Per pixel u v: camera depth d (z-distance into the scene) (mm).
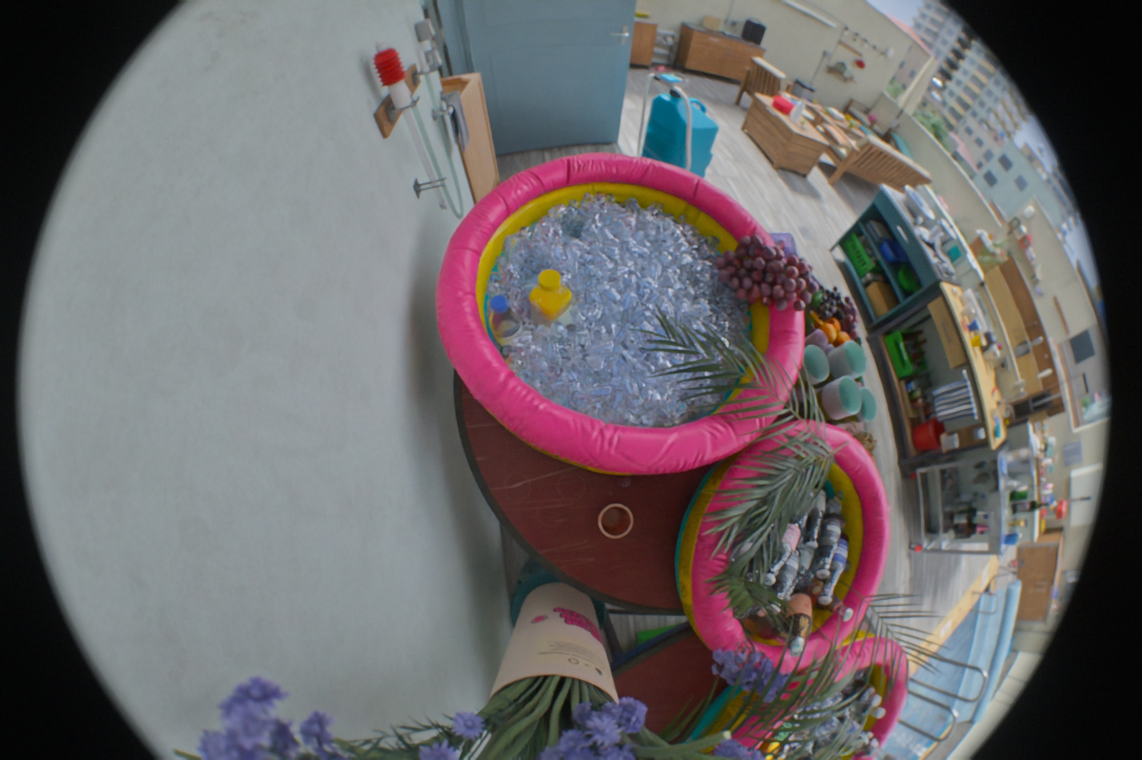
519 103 1668
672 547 662
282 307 275
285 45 135
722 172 2087
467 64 1303
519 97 1619
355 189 411
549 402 539
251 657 130
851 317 743
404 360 632
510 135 1928
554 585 804
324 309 361
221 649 103
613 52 1340
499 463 721
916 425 1322
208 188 133
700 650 580
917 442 1246
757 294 626
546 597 711
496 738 165
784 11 1570
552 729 178
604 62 1418
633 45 2474
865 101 2502
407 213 645
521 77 1464
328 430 358
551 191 770
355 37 261
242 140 152
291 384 292
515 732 168
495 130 1854
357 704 230
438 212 882
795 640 367
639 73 2792
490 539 1156
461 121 843
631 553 661
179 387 135
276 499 241
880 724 269
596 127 1980
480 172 1534
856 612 414
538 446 531
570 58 1369
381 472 485
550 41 1226
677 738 491
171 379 127
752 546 465
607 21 1102
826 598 451
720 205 689
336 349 391
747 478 508
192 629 86
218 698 70
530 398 529
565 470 716
